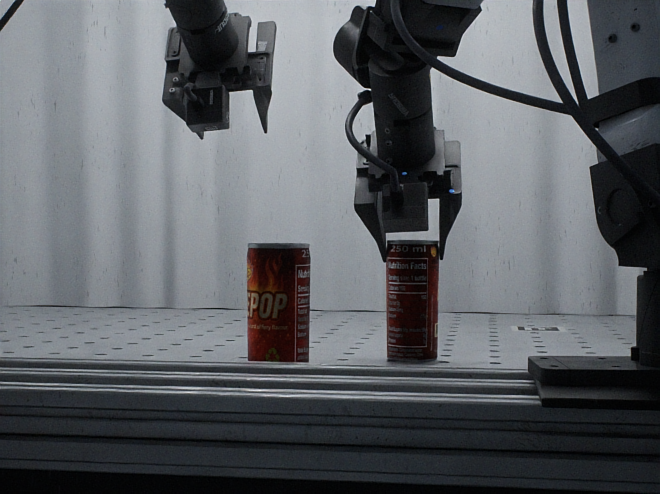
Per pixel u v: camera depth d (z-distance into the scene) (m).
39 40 1.777
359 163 1.105
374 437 0.671
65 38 1.760
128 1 1.738
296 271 0.898
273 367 0.818
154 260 1.747
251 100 1.704
